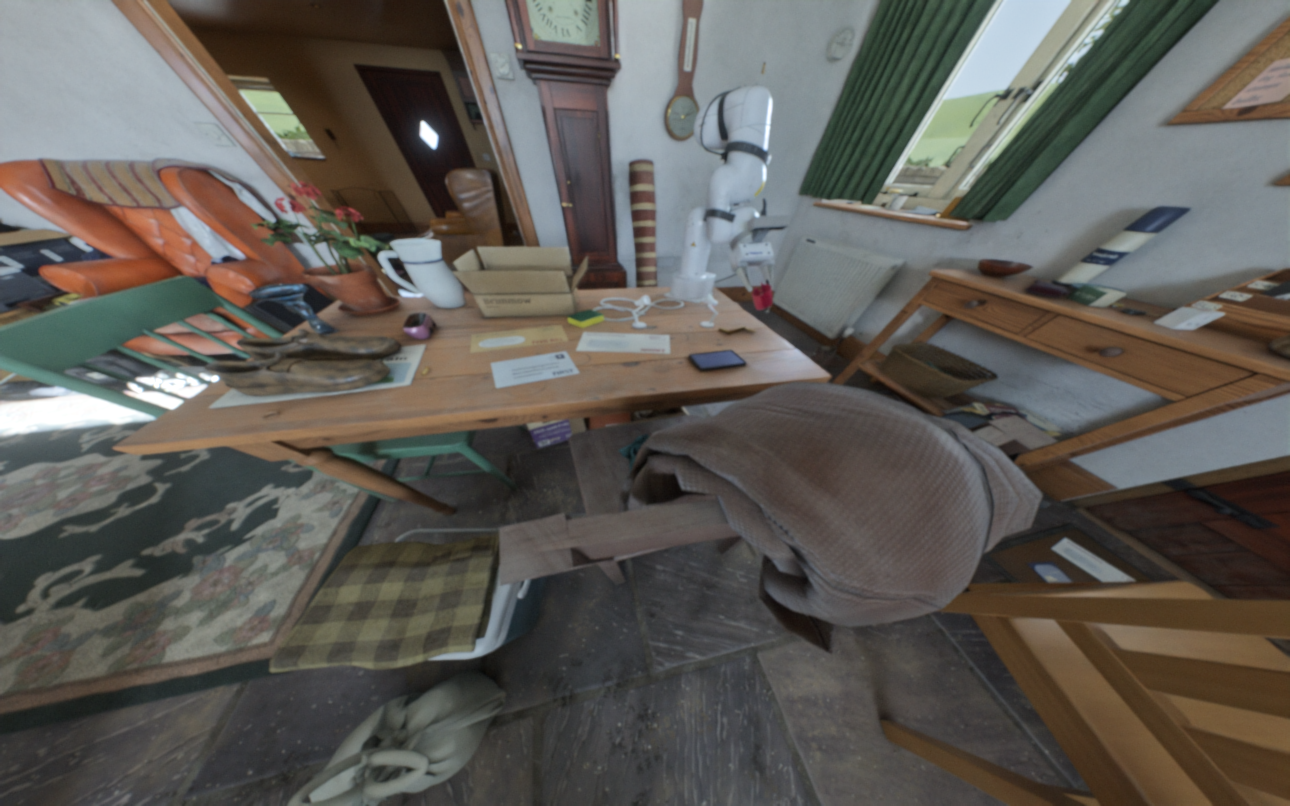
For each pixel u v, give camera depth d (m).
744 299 2.764
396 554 0.598
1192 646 0.472
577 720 0.657
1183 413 0.701
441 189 4.412
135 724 0.632
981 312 1.020
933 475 0.124
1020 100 1.247
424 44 3.192
